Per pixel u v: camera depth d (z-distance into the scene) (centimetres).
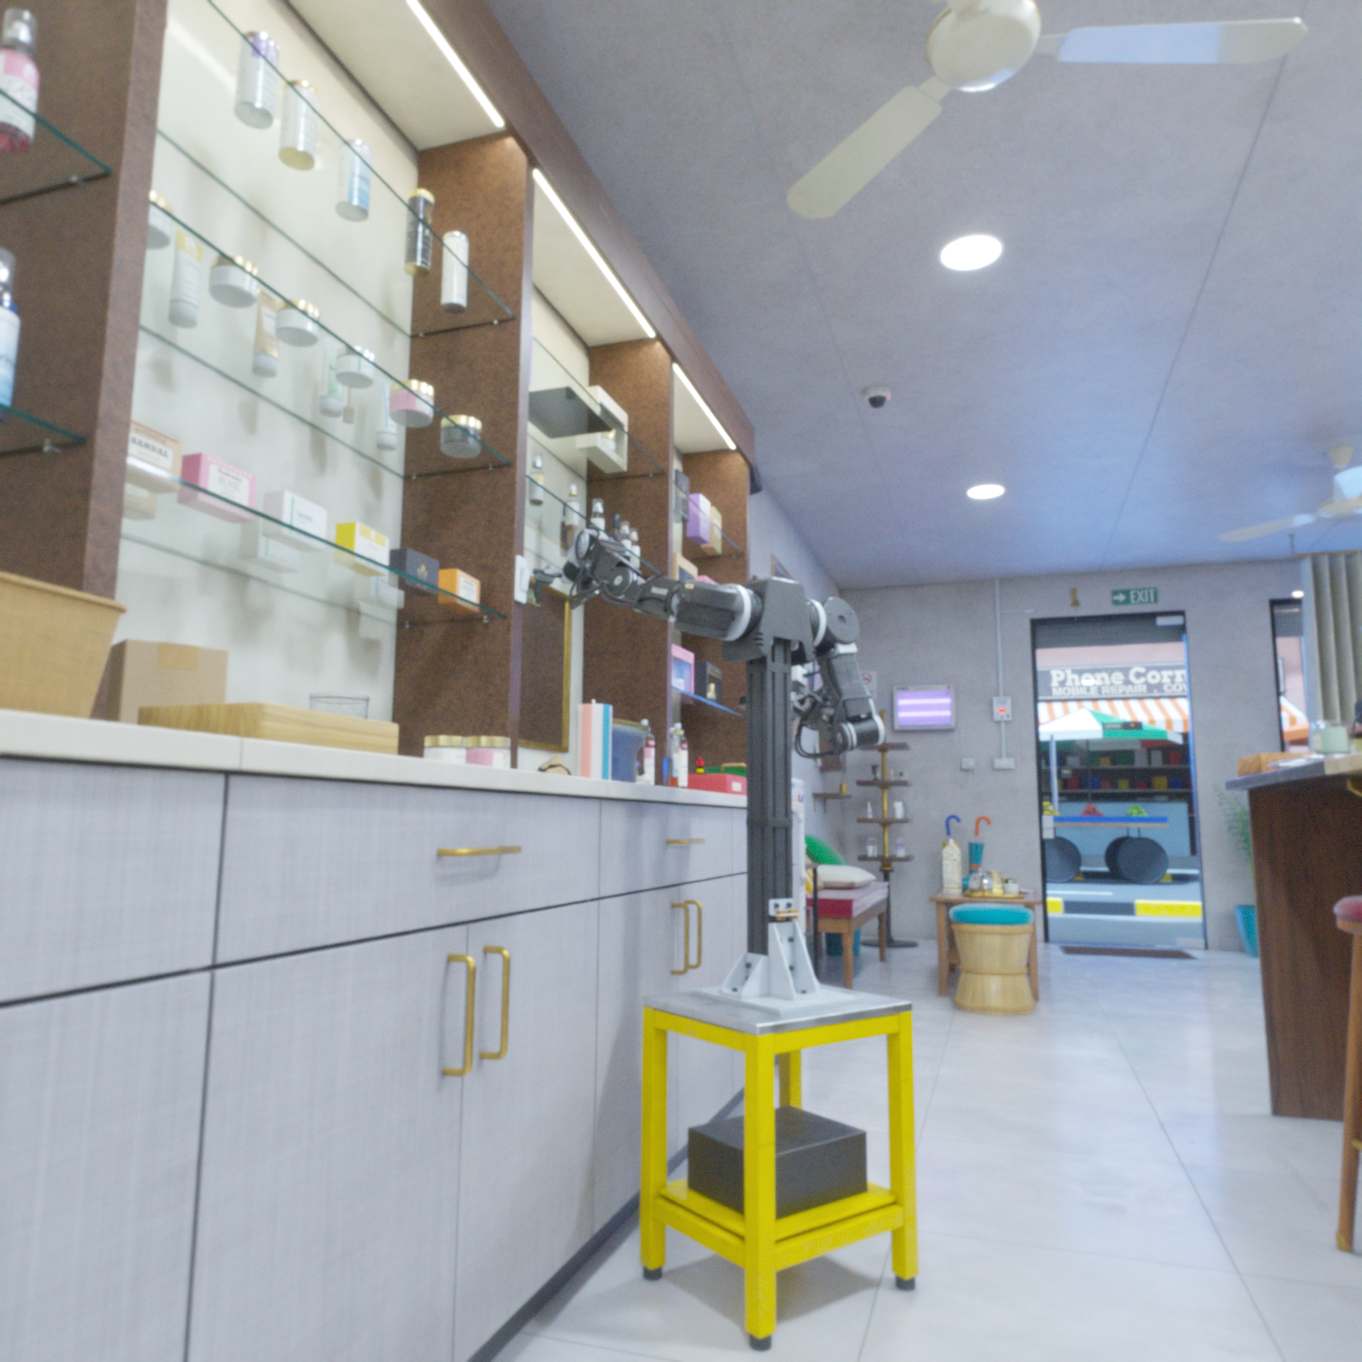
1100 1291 167.3
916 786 708.3
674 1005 170.6
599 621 278.5
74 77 108.9
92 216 105.0
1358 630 577.2
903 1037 172.4
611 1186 174.4
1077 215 287.1
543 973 152.2
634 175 270.7
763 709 183.0
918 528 590.4
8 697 77.0
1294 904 274.8
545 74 234.4
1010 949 414.4
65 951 75.4
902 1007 173.0
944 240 299.8
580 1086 163.6
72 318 103.8
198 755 86.8
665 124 250.9
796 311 341.8
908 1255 167.3
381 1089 112.3
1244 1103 282.0
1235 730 649.1
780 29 220.7
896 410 422.8
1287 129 251.1
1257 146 257.5
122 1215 79.3
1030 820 681.2
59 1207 74.2
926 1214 199.9
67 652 81.4
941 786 702.9
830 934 596.6
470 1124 130.3
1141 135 253.7
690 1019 167.0
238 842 92.8
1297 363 377.5
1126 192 276.5
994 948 414.5
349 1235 106.0
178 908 85.8
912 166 266.2
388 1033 114.0
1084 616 688.3
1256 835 280.0
